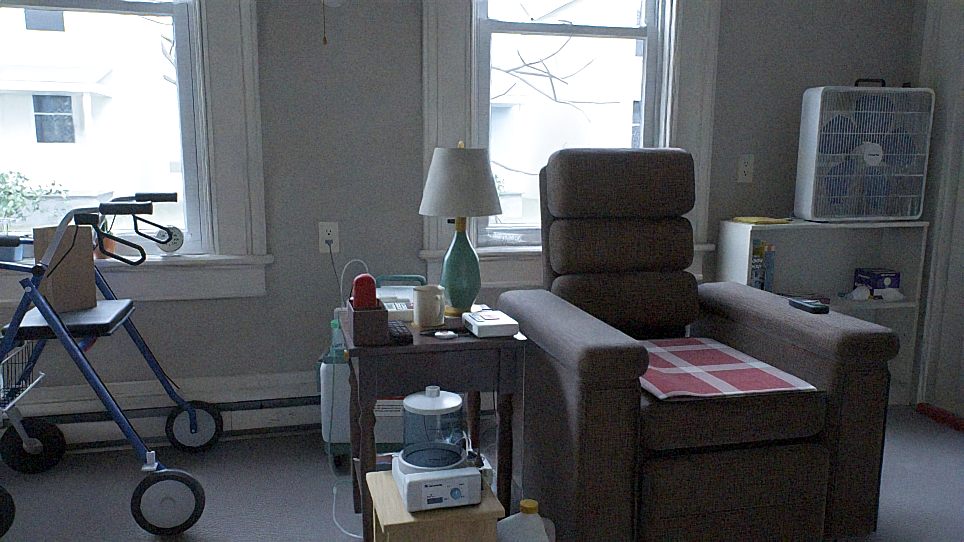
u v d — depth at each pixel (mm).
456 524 1613
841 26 3134
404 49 2723
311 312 2794
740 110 3085
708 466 1781
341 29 2660
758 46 3058
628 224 2379
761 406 1821
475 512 1608
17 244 2318
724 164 3107
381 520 1574
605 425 1722
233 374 2762
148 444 2697
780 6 3053
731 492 1805
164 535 2094
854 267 3303
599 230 2349
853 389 1873
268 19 2597
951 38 3012
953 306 3093
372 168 2763
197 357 2722
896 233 3238
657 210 2387
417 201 2823
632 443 1748
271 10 2595
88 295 2266
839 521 1928
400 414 2477
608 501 1756
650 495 1763
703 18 2965
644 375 1865
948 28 3024
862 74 3194
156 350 2684
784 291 3238
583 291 2314
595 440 1722
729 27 3014
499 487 1953
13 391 2429
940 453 2719
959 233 3055
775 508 1843
